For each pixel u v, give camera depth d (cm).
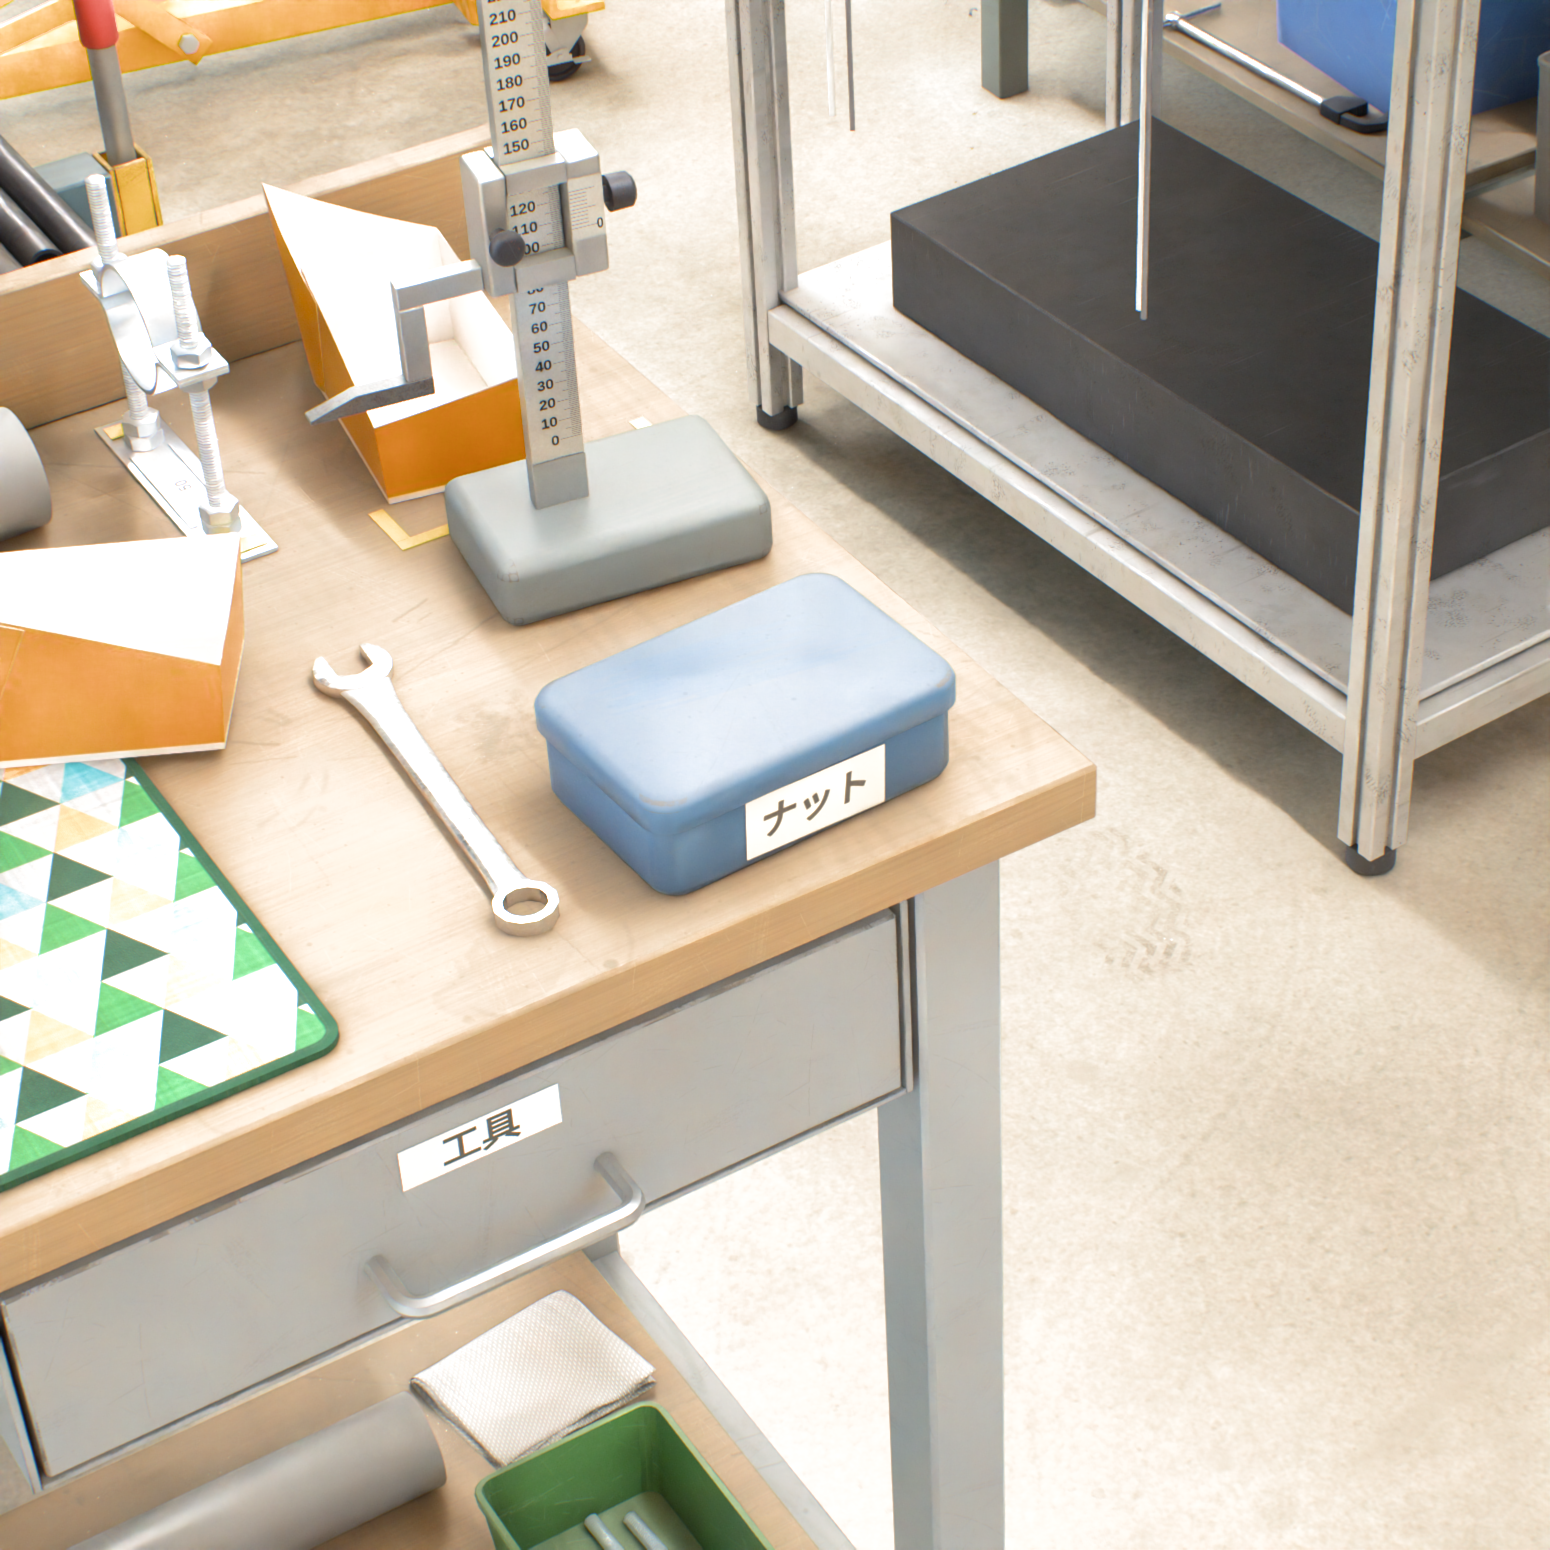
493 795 144.3
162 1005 133.9
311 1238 137.9
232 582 150.6
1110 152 315.0
